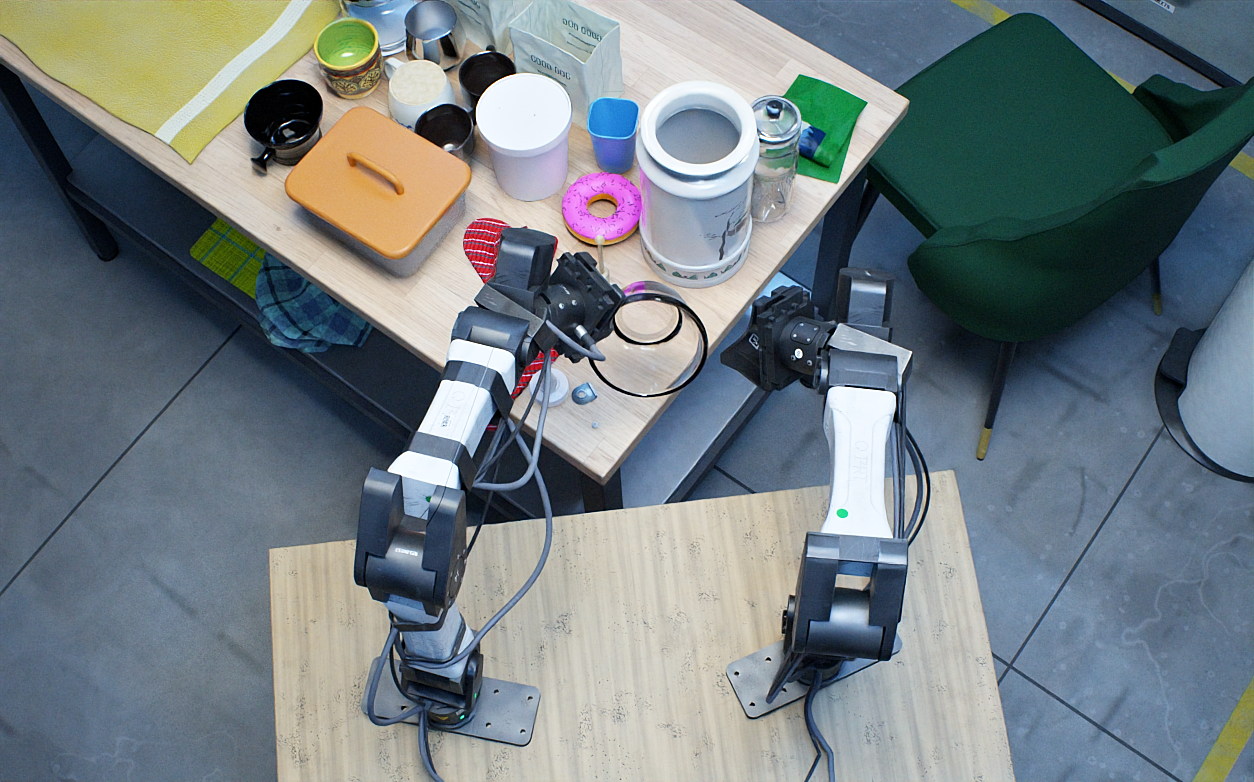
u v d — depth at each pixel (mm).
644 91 2088
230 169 2055
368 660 1766
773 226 1994
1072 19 3194
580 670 1756
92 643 2677
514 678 1754
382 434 2831
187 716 2620
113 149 2754
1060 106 2512
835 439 1430
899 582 1336
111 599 2711
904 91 2537
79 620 2695
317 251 1997
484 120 1913
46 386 2892
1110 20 3192
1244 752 2539
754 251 1979
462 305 1958
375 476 1364
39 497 2797
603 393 1902
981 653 1750
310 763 1718
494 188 2029
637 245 1987
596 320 1637
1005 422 2809
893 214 2997
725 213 1810
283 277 2612
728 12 2142
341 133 1965
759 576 1797
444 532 1357
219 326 2934
